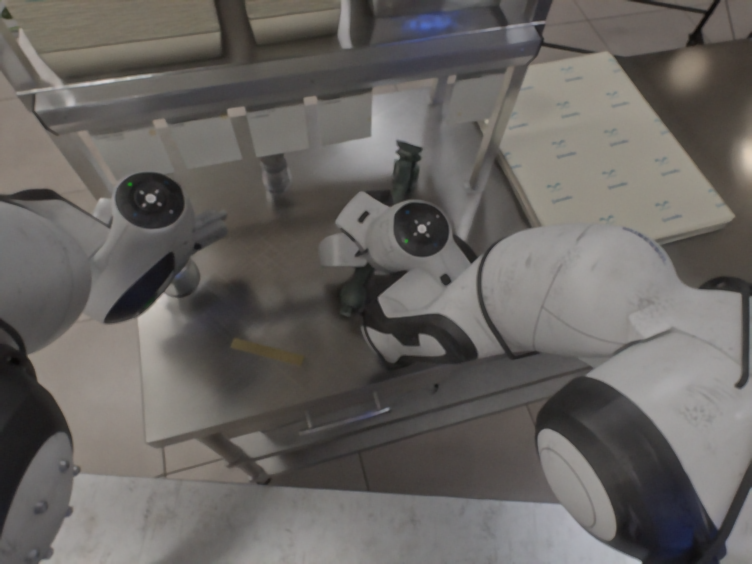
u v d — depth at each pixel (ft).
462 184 3.338
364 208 2.409
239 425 2.633
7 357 0.772
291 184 3.254
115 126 2.086
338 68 2.042
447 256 2.015
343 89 2.185
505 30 2.216
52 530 0.728
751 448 0.858
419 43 2.141
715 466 0.848
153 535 2.462
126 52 1.877
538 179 3.249
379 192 2.635
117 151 2.197
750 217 3.354
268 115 2.257
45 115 1.864
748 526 0.869
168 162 2.330
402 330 1.812
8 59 1.752
